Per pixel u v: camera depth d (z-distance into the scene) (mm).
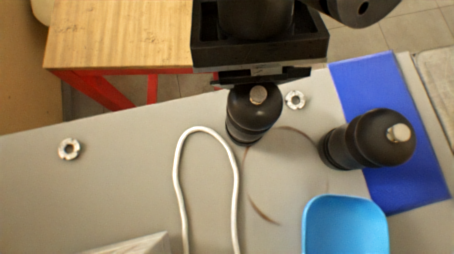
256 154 440
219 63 231
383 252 373
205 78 1416
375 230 393
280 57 231
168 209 414
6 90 945
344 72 480
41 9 1087
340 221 410
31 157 431
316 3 141
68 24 541
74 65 517
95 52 526
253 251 401
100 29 540
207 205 417
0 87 919
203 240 404
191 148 441
